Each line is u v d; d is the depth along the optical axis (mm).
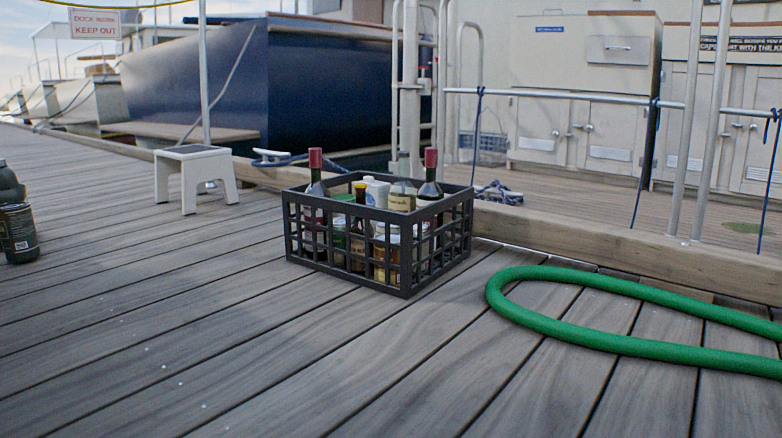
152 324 836
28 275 1023
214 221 1523
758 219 1608
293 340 815
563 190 2043
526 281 1078
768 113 1074
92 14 1456
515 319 867
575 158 2249
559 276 1056
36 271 1050
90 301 909
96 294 946
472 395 667
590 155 2178
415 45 1924
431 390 680
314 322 883
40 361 681
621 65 1969
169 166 1757
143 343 768
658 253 960
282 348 787
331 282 1069
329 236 1077
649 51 1858
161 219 1537
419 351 789
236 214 1610
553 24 2129
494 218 1222
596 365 731
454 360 761
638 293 955
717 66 1128
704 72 1769
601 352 769
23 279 998
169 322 849
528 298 989
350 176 1356
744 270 842
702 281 905
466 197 1158
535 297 993
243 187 2006
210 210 1659
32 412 565
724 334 797
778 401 602
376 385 692
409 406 643
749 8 1872
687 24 1757
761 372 650
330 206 1051
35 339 746
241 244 1305
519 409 631
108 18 1507
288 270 1130
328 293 1011
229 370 711
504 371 726
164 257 1185
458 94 2603
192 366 719
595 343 765
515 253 1263
